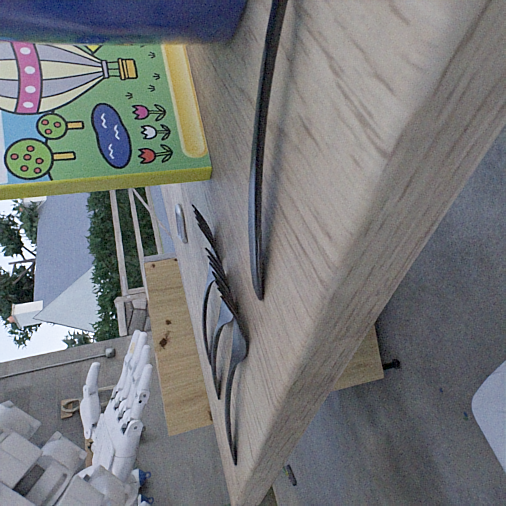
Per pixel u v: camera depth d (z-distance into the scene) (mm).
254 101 168
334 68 105
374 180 97
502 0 70
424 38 75
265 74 127
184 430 1206
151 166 258
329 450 2167
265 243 182
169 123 270
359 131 98
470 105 85
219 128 233
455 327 1150
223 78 209
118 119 263
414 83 79
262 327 207
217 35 173
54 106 256
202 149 269
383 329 1496
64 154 248
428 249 1205
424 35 75
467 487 1214
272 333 192
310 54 117
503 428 563
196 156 267
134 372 483
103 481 139
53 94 258
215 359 327
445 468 1290
